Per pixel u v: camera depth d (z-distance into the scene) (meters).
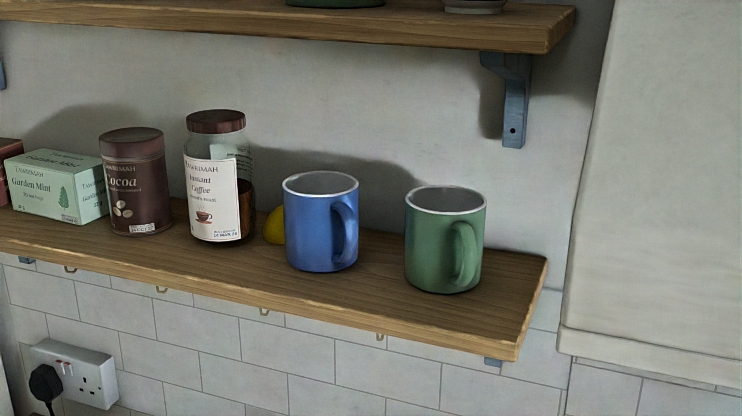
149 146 0.814
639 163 0.279
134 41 0.915
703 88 0.297
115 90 0.955
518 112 0.733
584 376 0.833
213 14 0.627
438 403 0.927
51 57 0.976
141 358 1.113
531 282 0.743
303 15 0.597
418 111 0.803
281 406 1.035
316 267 0.752
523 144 0.757
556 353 0.836
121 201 0.828
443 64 0.772
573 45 0.715
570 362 0.834
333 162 0.867
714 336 0.262
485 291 0.723
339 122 0.845
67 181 0.859
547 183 0.776
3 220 0.891
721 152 0.274
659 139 0.284
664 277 0.262
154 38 0.901
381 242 0.837
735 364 0.263
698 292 0.259
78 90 0.979
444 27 0.554
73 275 1.104
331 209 0.725
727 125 0.282
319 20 0.591
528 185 0.785
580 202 0.273
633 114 0.295
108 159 0.812
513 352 0.634
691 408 0.797
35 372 1.133
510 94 0.727
